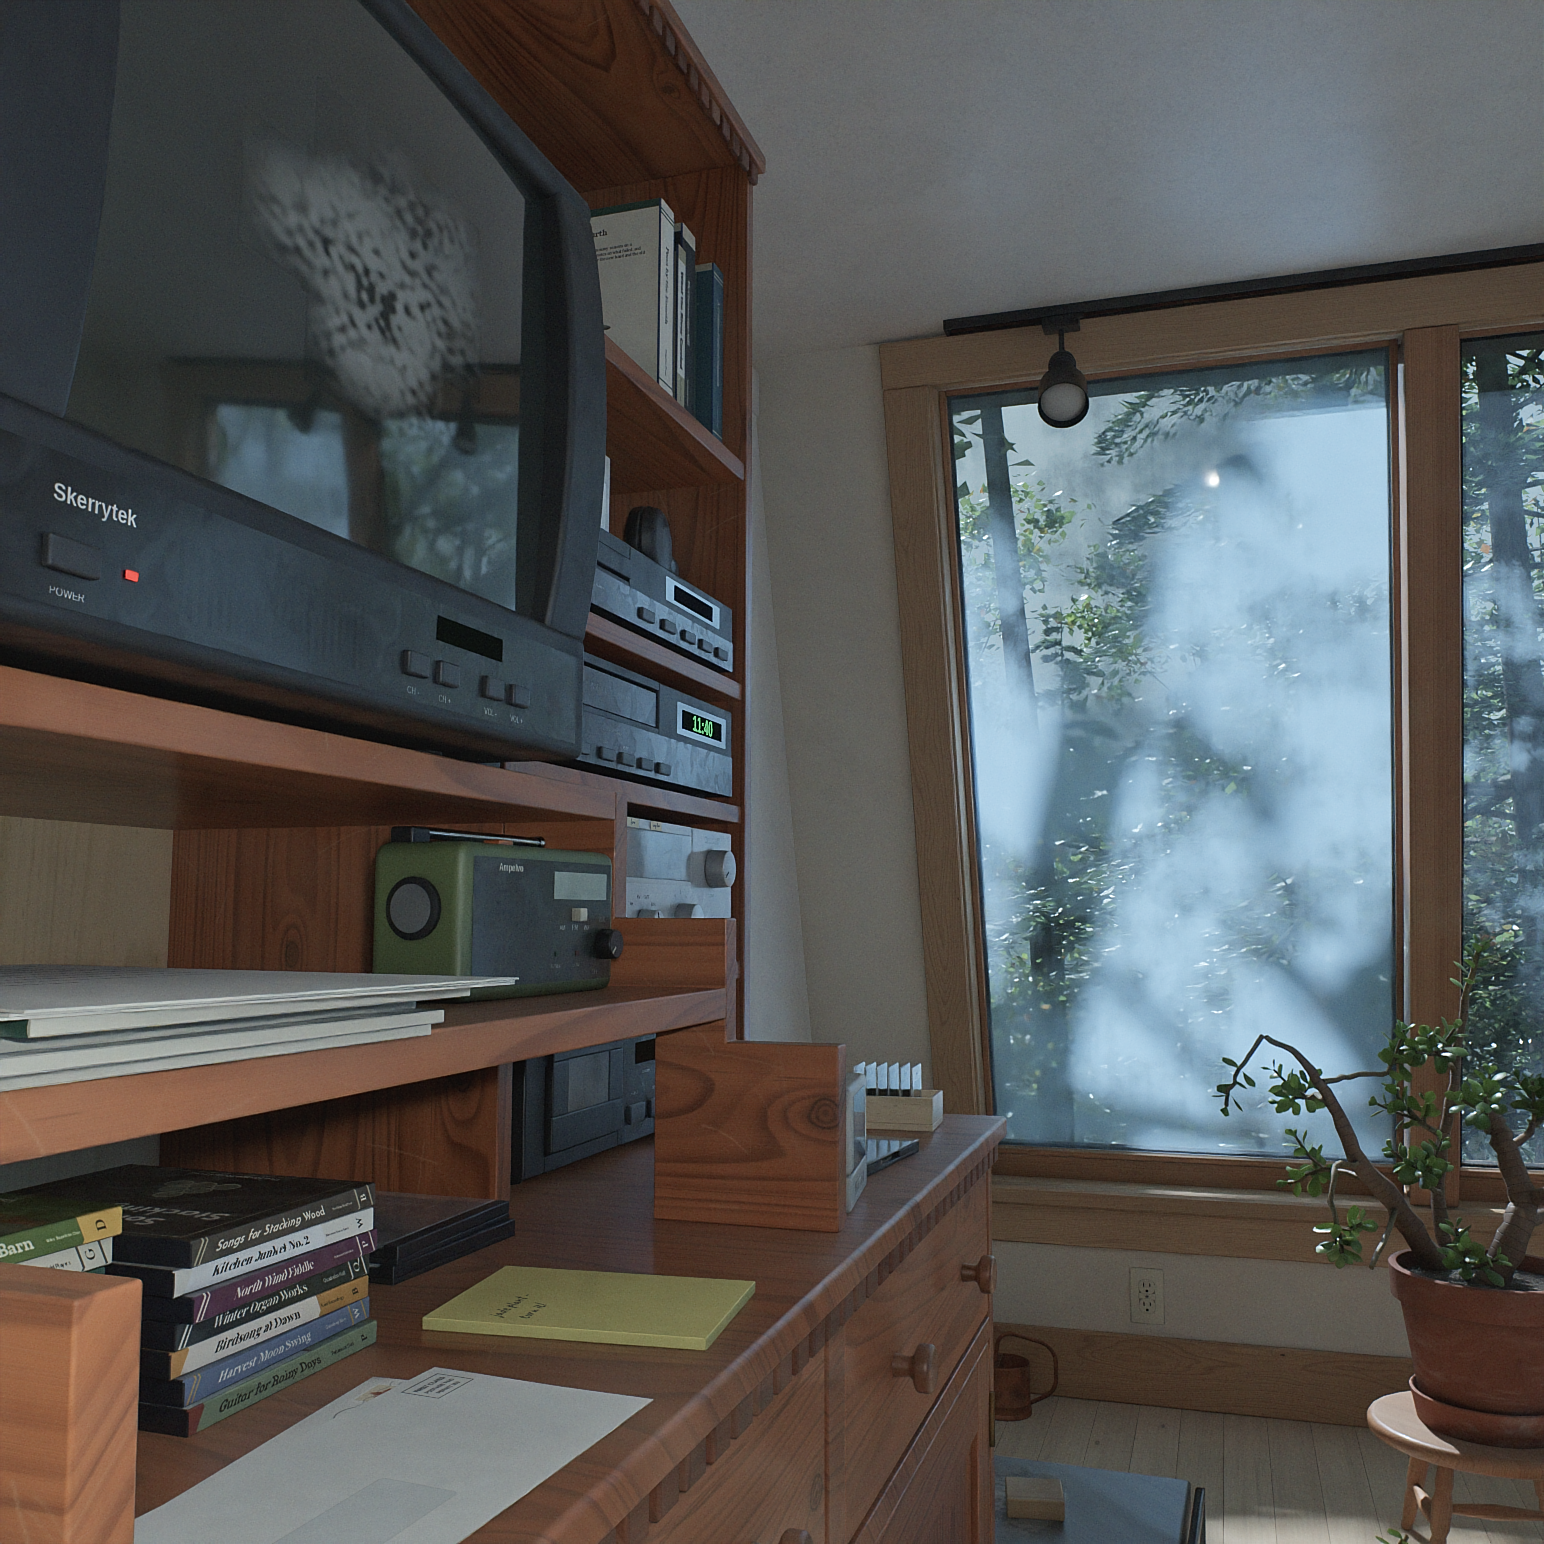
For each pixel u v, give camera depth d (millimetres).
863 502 2773
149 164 481
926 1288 1040
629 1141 1140
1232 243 2318
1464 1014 2352
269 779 643
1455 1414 2066
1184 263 2384
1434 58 1856
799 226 2308
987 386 2721
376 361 606
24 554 420
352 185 591
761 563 2811
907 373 2676
